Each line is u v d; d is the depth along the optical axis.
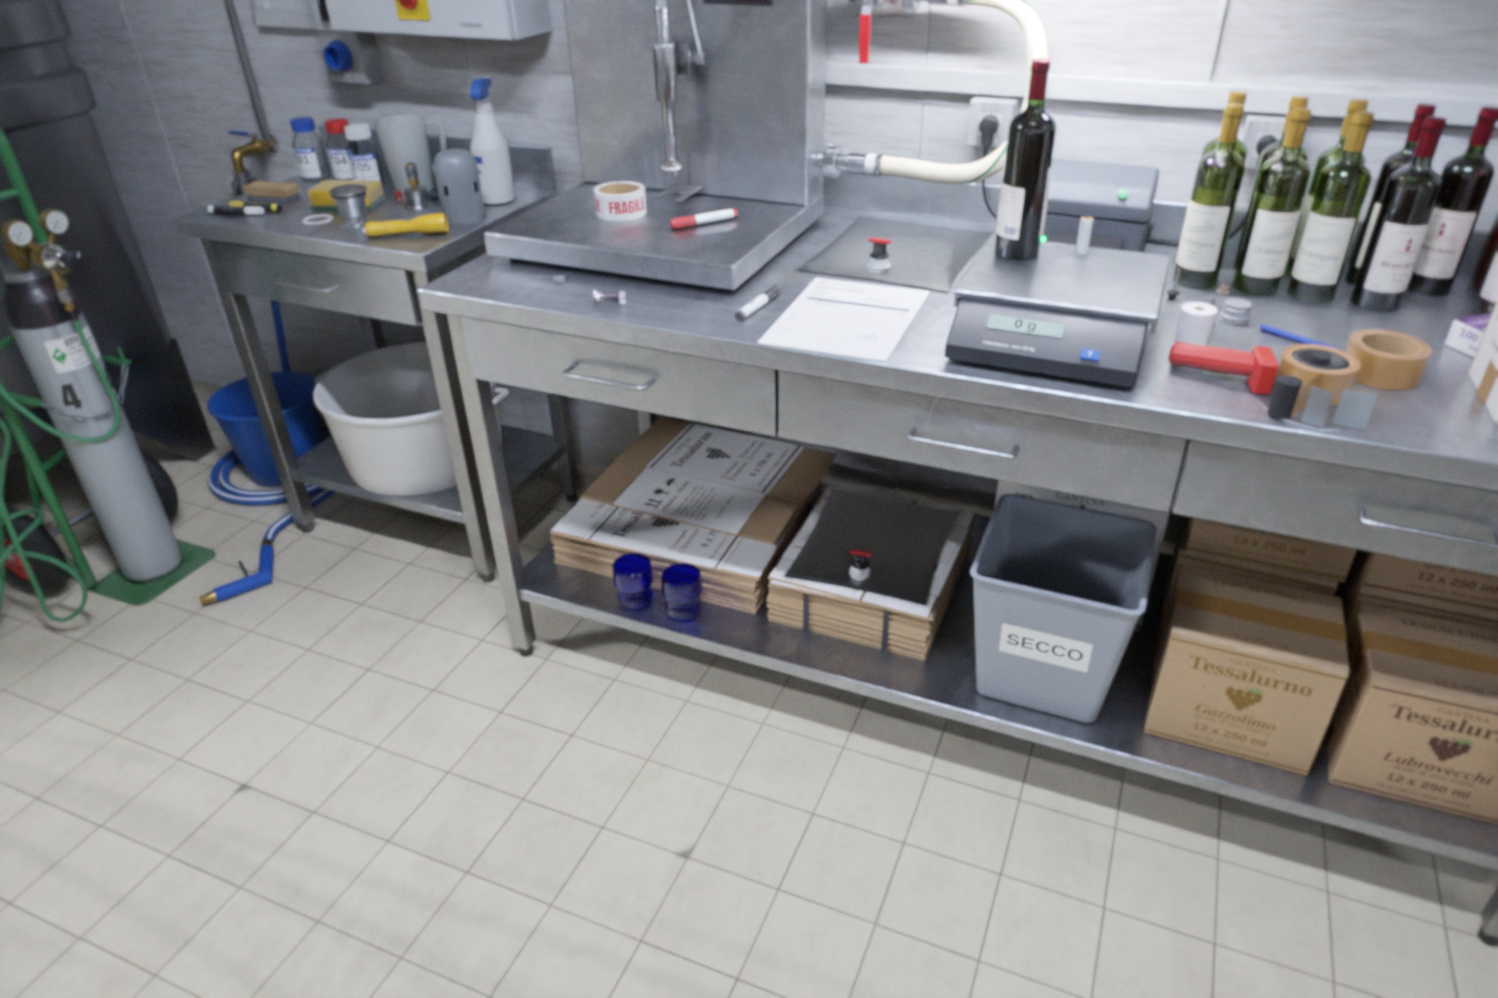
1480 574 1.677
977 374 1.475
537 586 2.194
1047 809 1.912
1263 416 1.354
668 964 1.656
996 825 1.882
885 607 1.932
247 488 2.930
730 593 2.100
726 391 1.666
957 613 2.096
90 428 2.293
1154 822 1.883
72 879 1.811
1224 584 1.781
